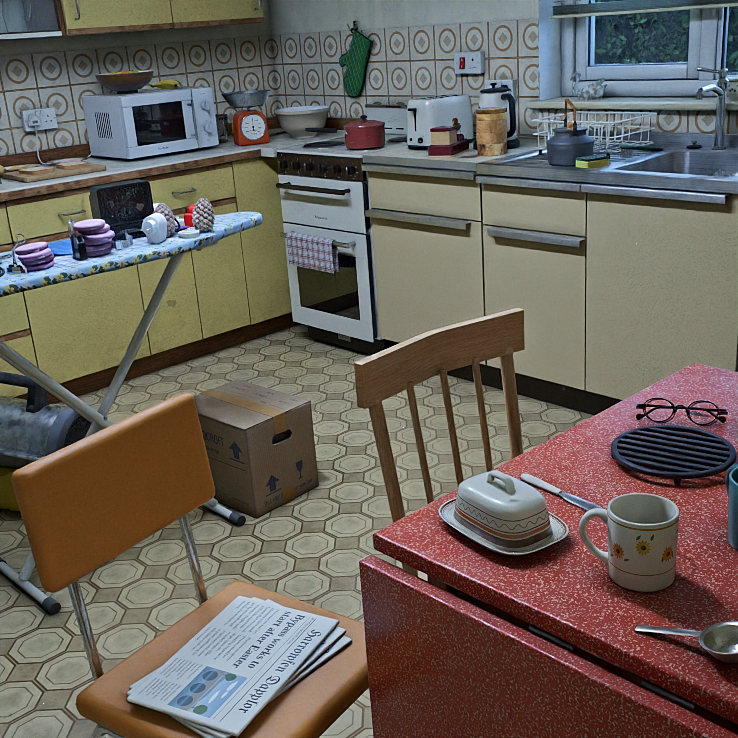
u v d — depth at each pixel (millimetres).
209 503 3008
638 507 1200
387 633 1321
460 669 1226
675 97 3643
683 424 1600
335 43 4688
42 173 3860
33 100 4242
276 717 1415
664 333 3144
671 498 1368
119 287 4063
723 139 3359
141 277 4125
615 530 1149
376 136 4028
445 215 3695
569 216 3284
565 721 1112
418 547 1288
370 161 3881
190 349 4452
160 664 1553
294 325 4851
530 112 3979
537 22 3837
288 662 1499
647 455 1461
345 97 4743
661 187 2982
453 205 3651
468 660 1210
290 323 4831
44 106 4280
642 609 1125
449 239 3715
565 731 1117
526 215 3415
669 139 3560
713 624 1090
